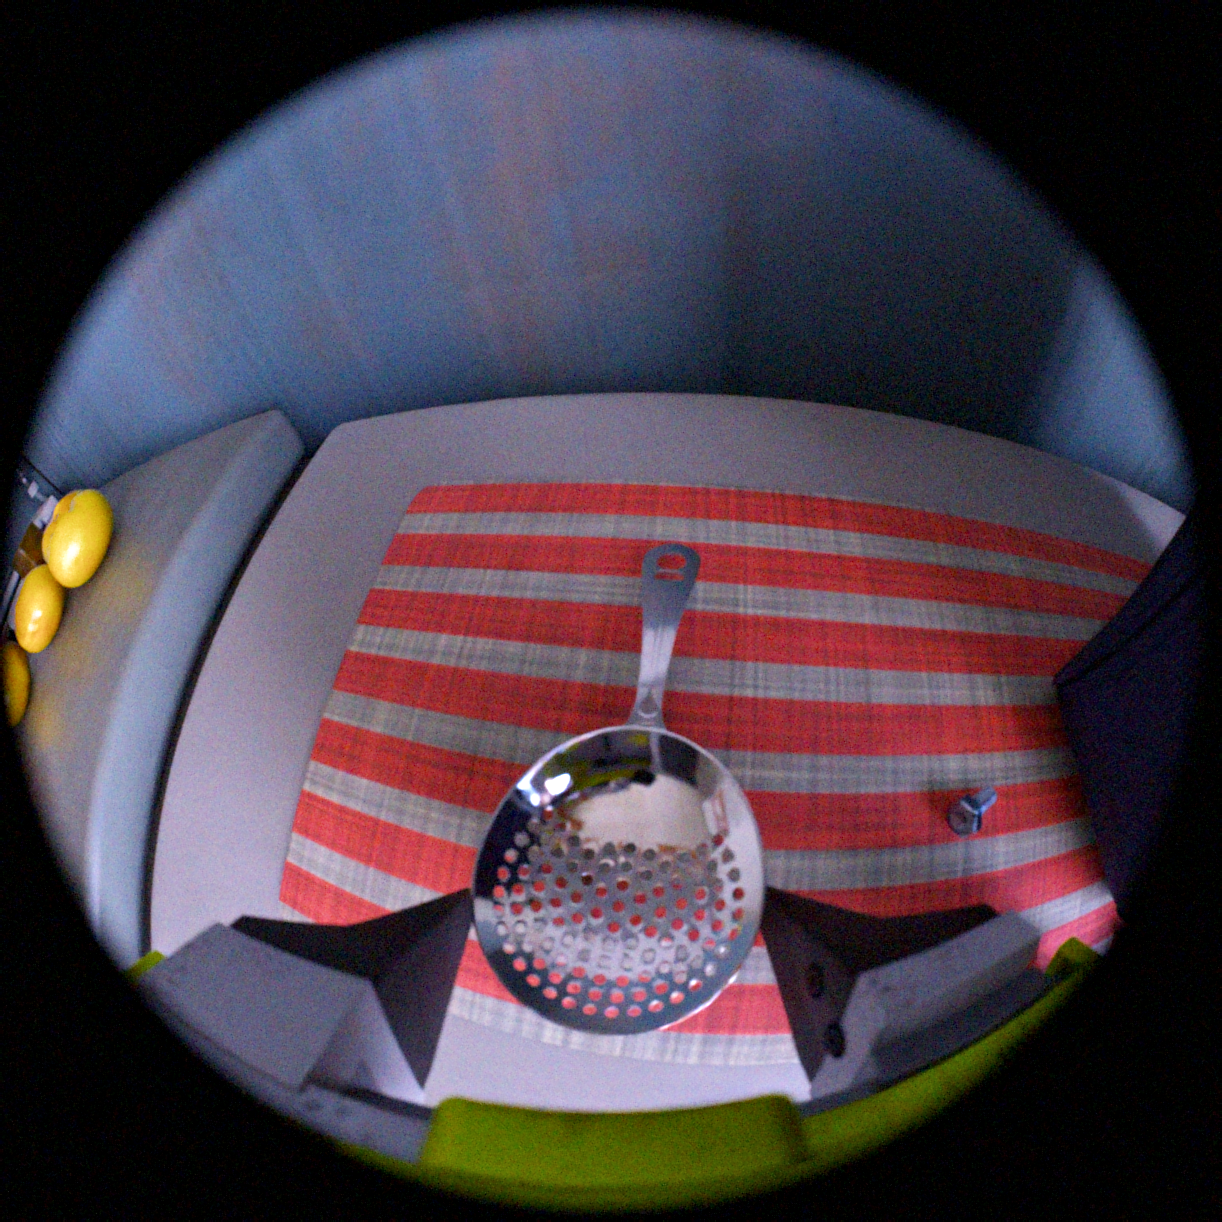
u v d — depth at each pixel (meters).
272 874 0.128
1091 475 0.176
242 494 0.244
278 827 0.138
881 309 0.211
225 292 0.219
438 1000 0.069
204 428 0.363
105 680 0.156
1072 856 0.087
